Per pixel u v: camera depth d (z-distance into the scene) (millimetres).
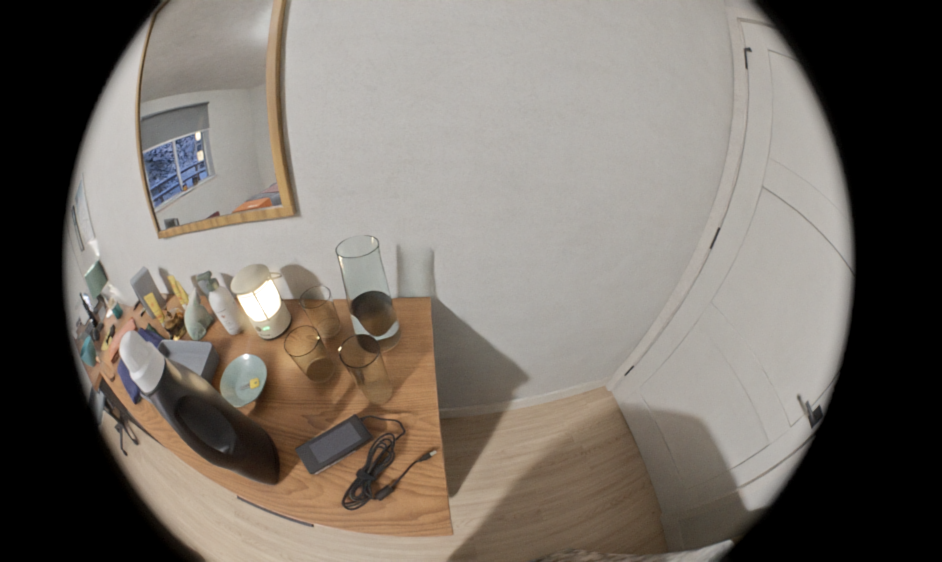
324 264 512
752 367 328
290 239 462
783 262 249
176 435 142
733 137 372
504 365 847
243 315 458
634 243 596
